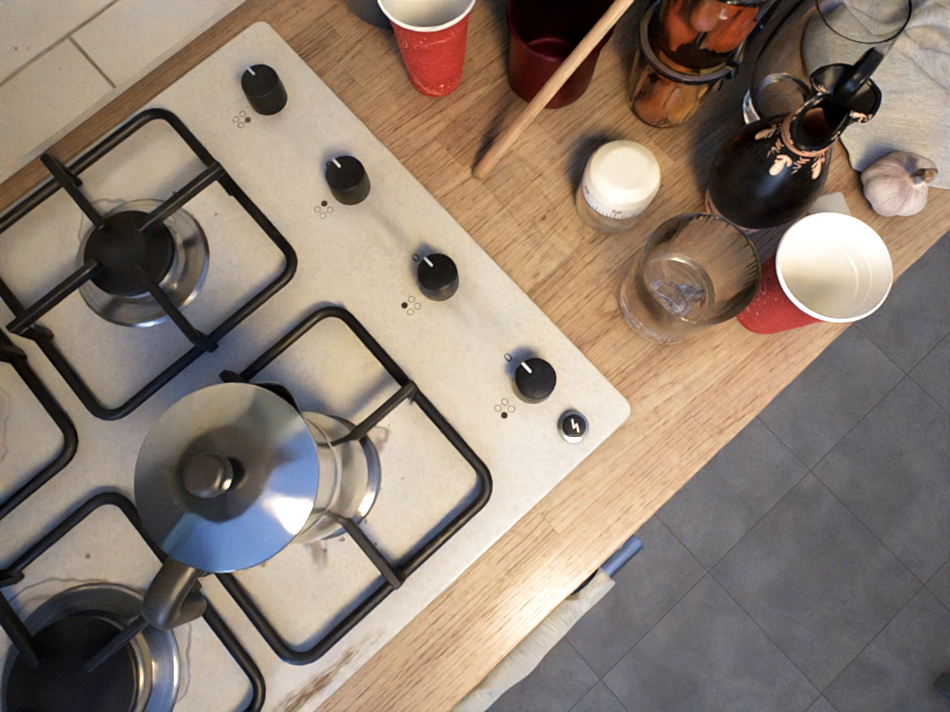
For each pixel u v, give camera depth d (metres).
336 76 0.586
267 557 0.304
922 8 0.552
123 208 0.553
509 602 0.494
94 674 0.457
